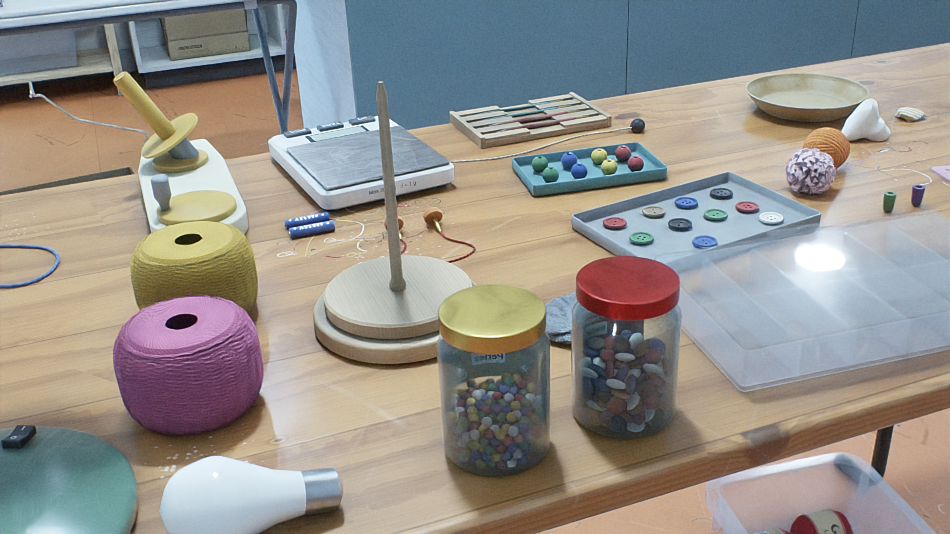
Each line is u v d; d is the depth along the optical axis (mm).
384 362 751
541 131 1183
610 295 625
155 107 1050
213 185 1026
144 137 3554
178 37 4063
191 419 664
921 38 2927
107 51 4188
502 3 2406
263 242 955
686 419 678
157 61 4099
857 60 1424
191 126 1053
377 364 755
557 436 667
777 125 1194
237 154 3363
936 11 2904
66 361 775
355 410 702
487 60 2454
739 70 2740
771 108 1200
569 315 775
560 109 1241
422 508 608
